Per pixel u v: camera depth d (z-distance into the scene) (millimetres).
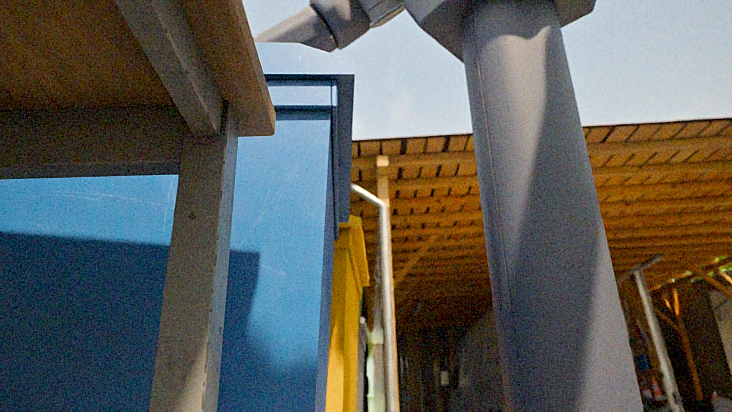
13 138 485
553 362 579
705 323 10513
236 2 395
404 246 7915
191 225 441
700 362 10706
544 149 672
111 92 476
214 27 403
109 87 469
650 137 5302
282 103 642
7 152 479
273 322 560
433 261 8947
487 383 8524
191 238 437
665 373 6629
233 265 580
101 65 441
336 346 1064
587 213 646
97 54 429
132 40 414
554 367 576
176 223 442
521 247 640
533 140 679
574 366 570
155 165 479
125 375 537
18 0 374
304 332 558
